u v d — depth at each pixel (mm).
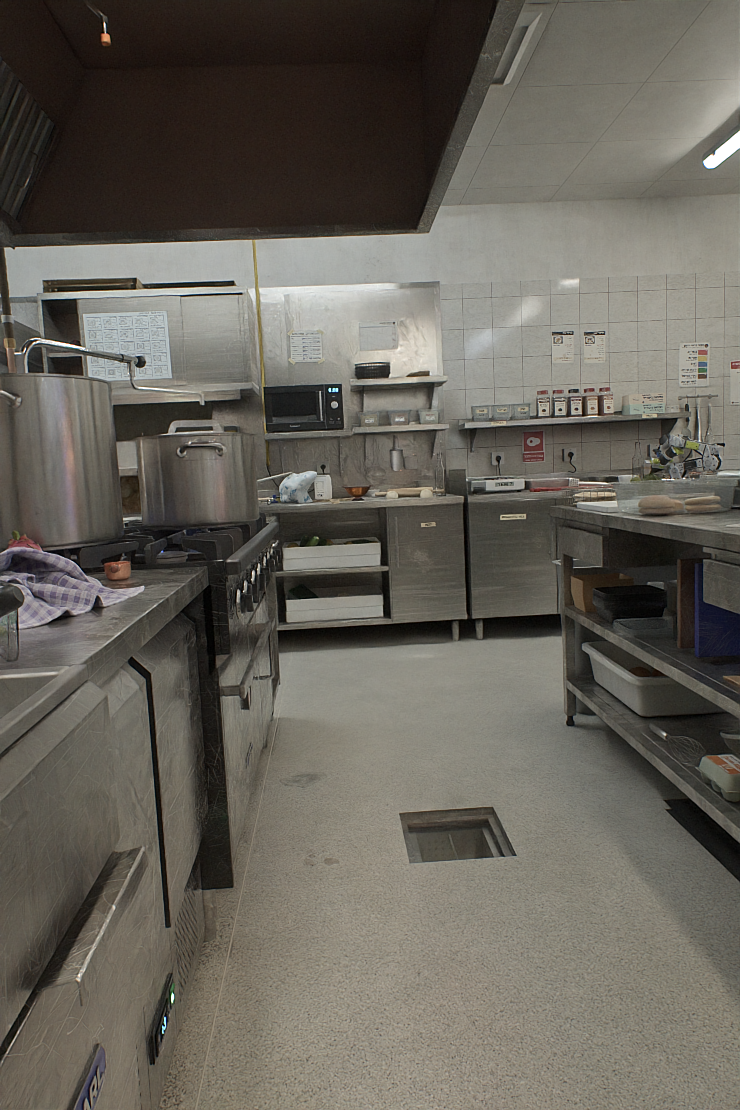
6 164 2411
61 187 2655
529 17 2842
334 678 3830
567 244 4911
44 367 4433
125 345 4444
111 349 4442
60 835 602
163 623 1142
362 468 5003
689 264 4962
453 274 4896
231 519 2031
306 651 4444
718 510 2265
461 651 4258
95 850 683
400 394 4963
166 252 4796
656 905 1765
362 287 4874
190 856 1410
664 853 1992
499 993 1498
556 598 4444
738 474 2280
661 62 3243
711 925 1682
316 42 2521
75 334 4807
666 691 2437
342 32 2472
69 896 615
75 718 660
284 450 4958
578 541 2618
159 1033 1196
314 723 3156
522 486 4498
